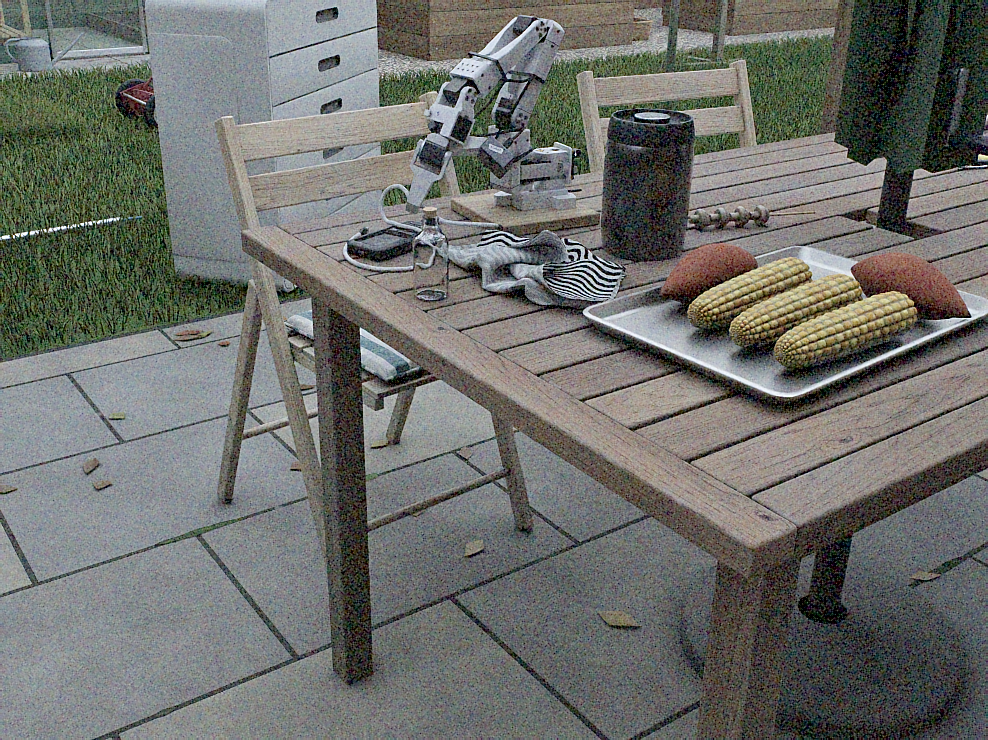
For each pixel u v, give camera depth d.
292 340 1.800
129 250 3.602
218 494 2.178
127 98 5.590
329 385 1.469
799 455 0.866
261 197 1.778
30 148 5.023
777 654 0.908
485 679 1.703
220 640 1.781
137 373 2.746
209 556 2.003
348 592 1.617
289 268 1.301
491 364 1.022
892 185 1.454
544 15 8.278
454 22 7.835
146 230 3.695
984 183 1.705
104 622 1.819
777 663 0.913
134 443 2.404
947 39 1.348
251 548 2.029
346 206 3.615
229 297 3.157
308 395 2.645
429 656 1.752
